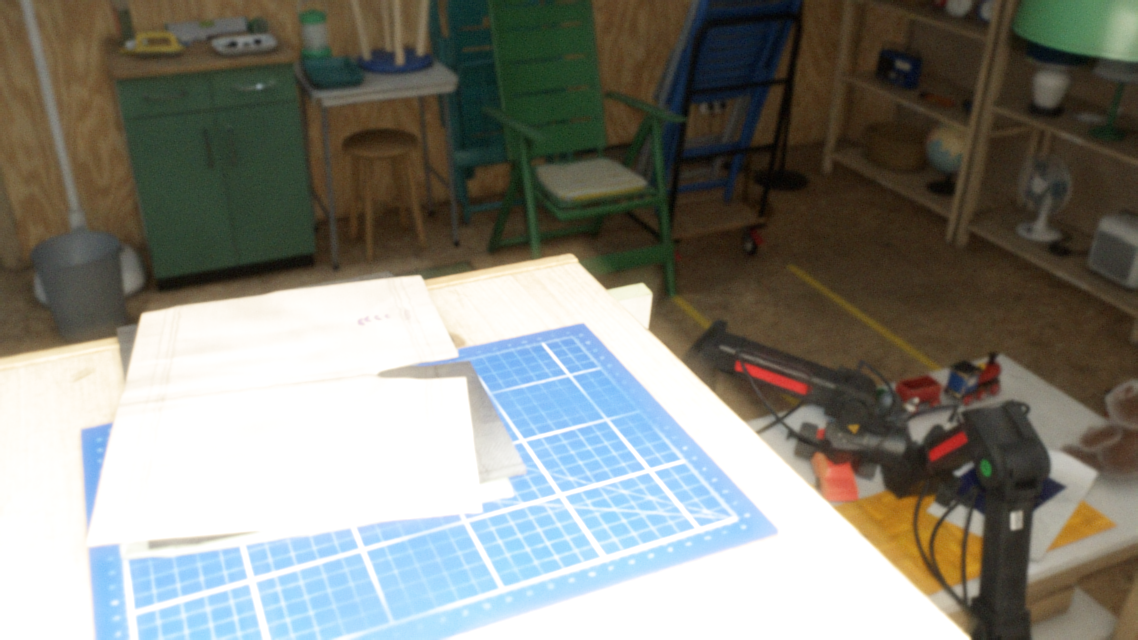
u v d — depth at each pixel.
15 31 3.705
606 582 0.460
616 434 0.559
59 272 3.406
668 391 0.602
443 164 4.627
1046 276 4.113
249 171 3.798
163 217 3.744
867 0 4.553
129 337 0.641
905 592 0.461
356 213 4.296
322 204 4.154
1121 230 3.713
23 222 4.006
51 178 3.976
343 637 0.430
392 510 0.493
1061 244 4.093
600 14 4.615
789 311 3.836
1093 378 3.448
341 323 0.655
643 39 4.759
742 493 0.516
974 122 4.119
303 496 0.500
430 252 4.250
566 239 4.375
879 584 0.465
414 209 4.186
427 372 0.604
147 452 0.530
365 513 0.490
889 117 5.099
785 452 2.129
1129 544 1.921
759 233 4.449
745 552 0.483
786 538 0.491
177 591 0.453
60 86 3.845
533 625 0.441
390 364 0.607
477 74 4.358
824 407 1.600
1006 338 3.676
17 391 0.596
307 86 3.809
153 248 3.779
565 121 4.521
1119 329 3.742
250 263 4.022
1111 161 4.034
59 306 3.487
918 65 4.566
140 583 0.457
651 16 4.724
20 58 3.750
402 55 3.962
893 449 1.596
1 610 0.446
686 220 4.136
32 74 3.789
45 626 0.438
